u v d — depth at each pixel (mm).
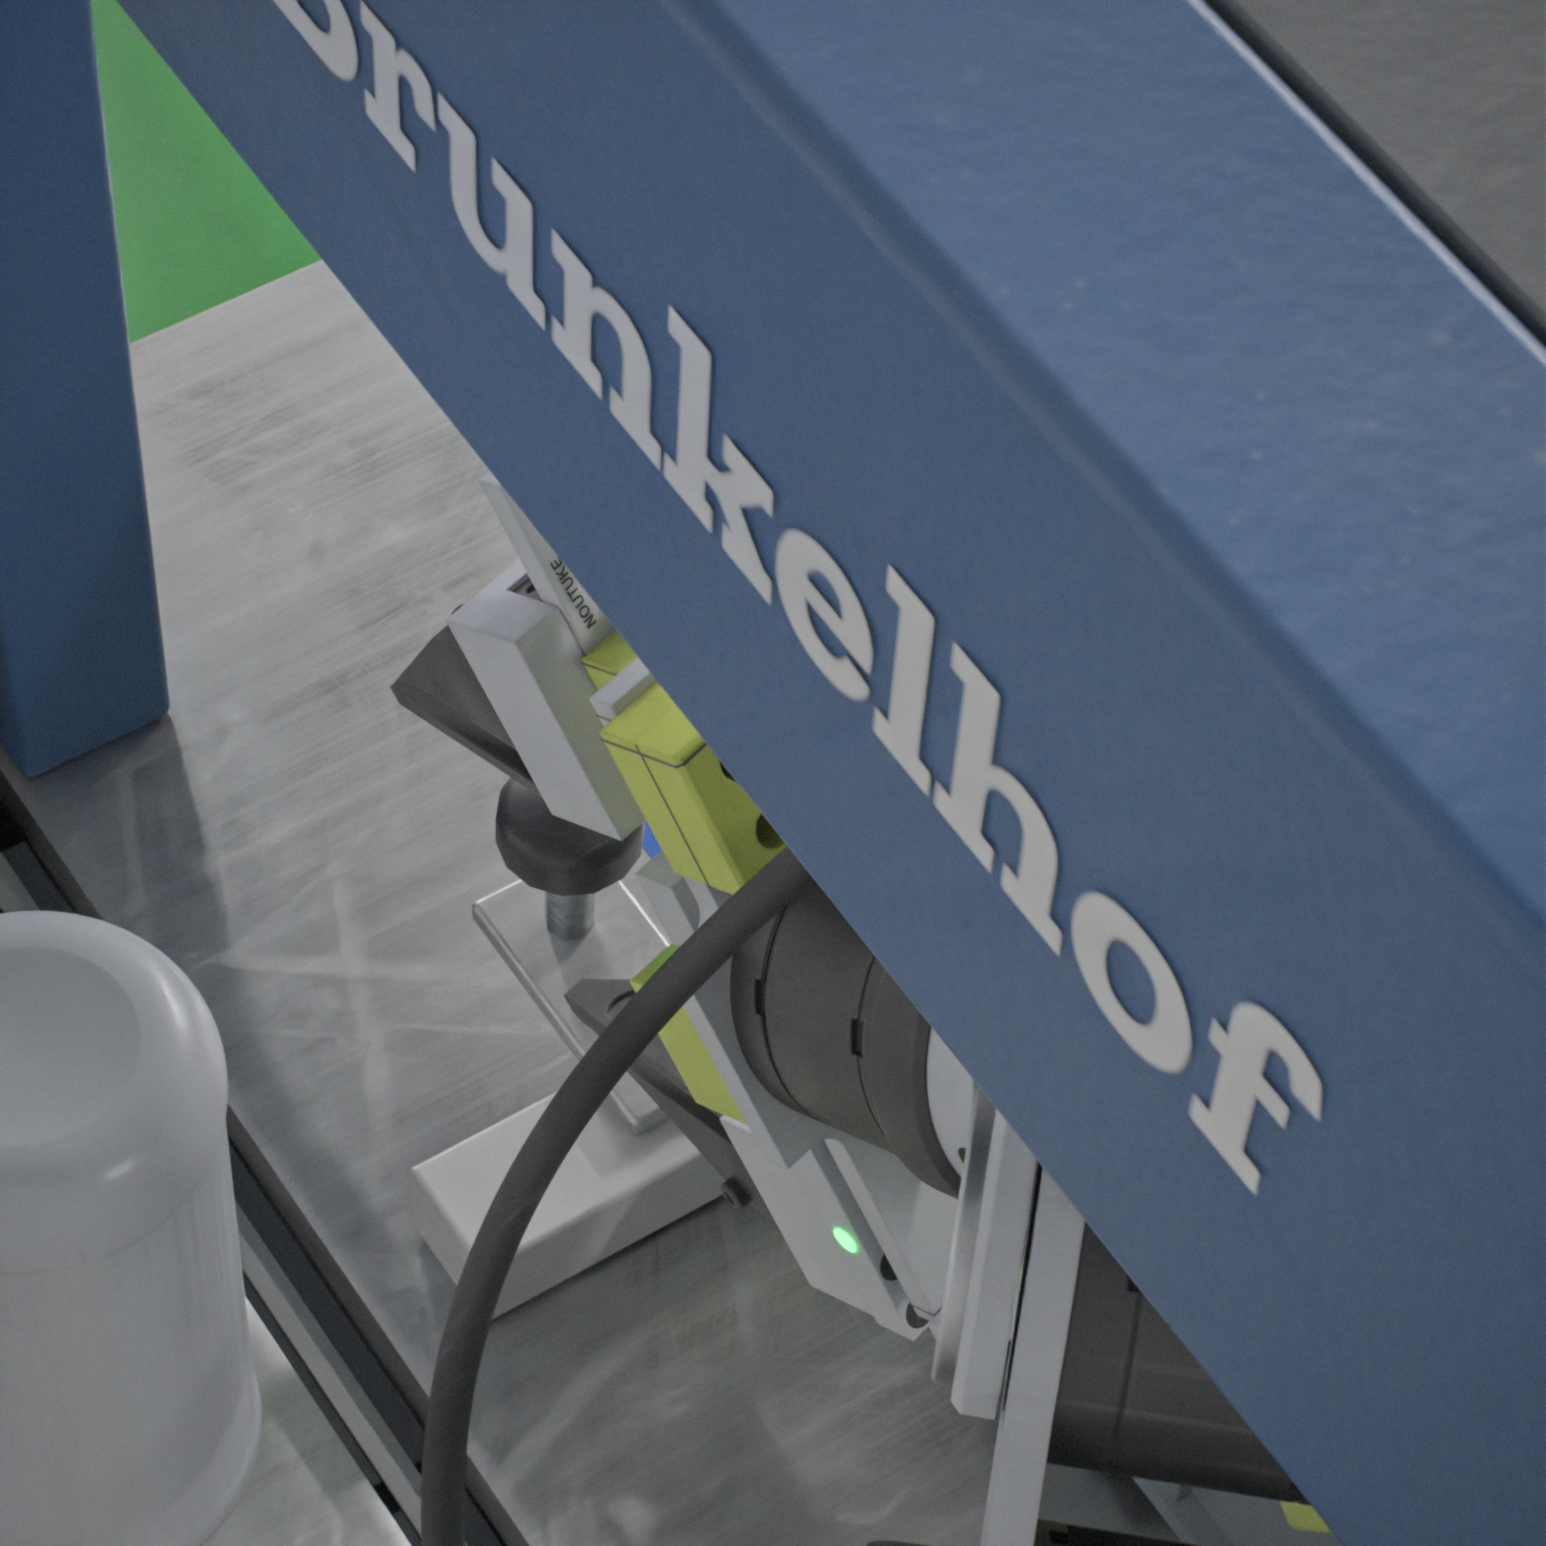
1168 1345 551
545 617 705
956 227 439
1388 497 421
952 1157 684
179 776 1279
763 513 497
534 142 507
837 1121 714
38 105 1073
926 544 463
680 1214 1195
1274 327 433
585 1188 1167
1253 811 425
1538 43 458
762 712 525
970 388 438
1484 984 401
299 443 1355
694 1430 1163
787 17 456
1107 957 470
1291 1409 481
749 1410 1167
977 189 442
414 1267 1188
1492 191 446
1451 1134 419
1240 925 439
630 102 479
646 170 483
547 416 543
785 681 514
